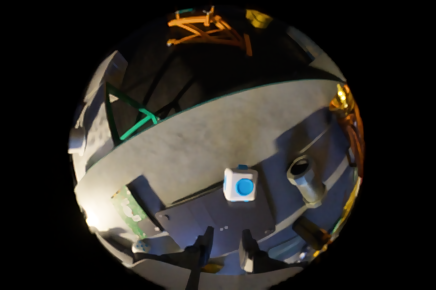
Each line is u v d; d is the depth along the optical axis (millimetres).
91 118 237
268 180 171
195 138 161
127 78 945
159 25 913
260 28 1047
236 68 1037
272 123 169
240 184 110
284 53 1080
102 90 237
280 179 173
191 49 994
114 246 123
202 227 146
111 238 149
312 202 143
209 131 162
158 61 971
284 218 177
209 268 169
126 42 866
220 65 1025
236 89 1042
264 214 153
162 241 161
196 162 162
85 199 140
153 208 159
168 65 983
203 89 1020
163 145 158
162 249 161
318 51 617
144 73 964
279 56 1074
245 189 110
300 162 161
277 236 177
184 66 998
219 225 148
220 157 164
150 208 158
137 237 157
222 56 1023
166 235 162
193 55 1000
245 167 124
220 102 163
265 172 170
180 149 160
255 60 1050
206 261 70
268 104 168
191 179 162
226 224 149
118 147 153
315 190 131
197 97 1019
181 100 1008
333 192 189
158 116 904
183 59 993
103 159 150
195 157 162
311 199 140
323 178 183
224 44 1019
